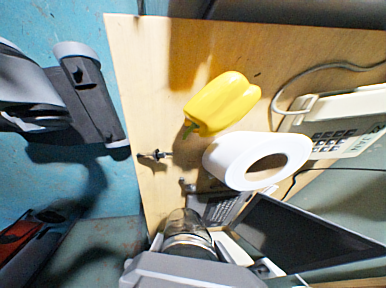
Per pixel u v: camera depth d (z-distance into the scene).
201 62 0.167
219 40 0.154
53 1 0.475
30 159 0.939
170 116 0.213
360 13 0.164
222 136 0.246
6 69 0.216
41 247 1.578
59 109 0.297
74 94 0.571
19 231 1.105
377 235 0.293
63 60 0.465
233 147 0.195
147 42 0.149
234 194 0.373
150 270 0.085
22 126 0.516
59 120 0.322
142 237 1.059
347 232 0.226
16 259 1.399
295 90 0.204
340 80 0.200
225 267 0.089
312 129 0.228
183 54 0.160
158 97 0.191
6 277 1.241
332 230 0.243
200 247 0.125
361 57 0.182
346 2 0.149
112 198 1.381
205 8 0.163
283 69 0.182
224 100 0.137
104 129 0.661
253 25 0.148
